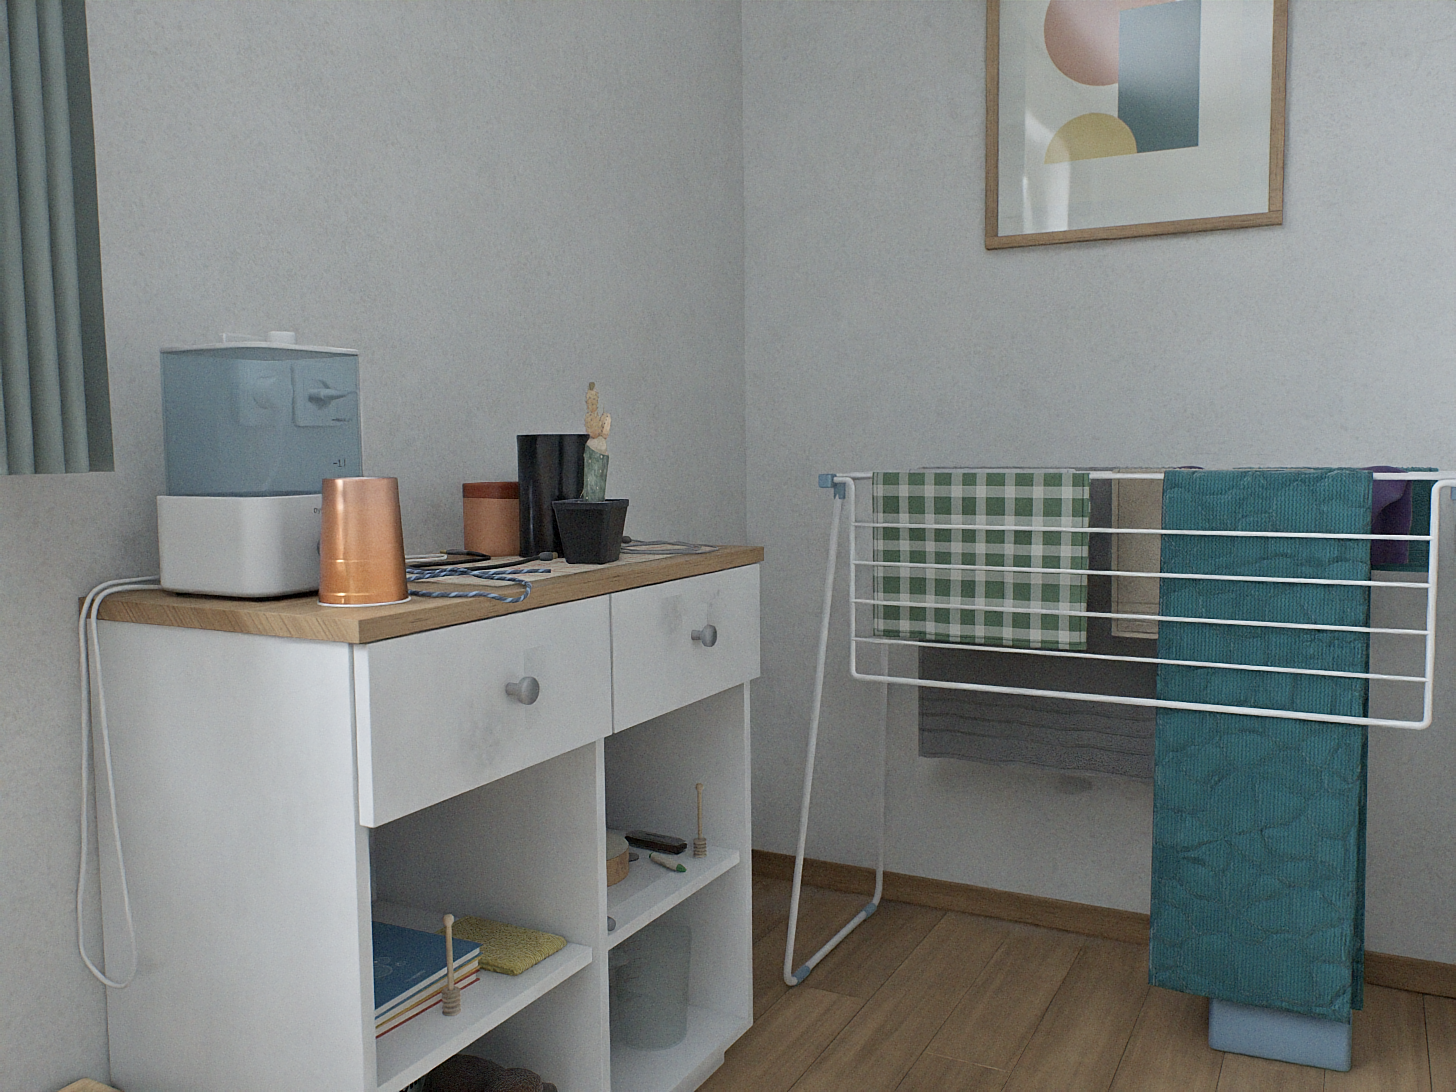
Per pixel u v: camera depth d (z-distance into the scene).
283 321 1.490
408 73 1.670
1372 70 2.008
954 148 2.345
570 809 1.477
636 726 1.893
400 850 1.615
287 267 1.494
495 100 1.836
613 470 2.150
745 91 2.543
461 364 1.784
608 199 2.113
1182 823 1.823
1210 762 1.798
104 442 1.177
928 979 2.141
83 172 1.161
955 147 2.344
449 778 1.191
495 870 1.540
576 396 2.044
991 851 2.416
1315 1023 1.819
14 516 1.201
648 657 1.516
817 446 2.527
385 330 1.645
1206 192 2.133
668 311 2.303
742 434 2.588
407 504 1.692
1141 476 1.837
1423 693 2.041
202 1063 1.232
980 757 2.239
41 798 1.233
